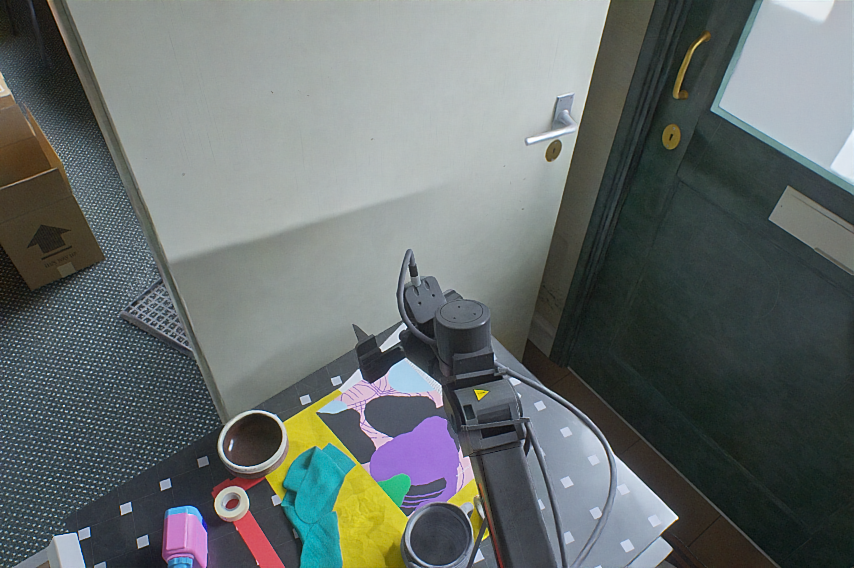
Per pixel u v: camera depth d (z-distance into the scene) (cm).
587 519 116.9
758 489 172.8
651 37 134.4
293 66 105.4
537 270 180.2
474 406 70.1
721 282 152.2
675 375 179.7
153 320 226.4
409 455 123.5
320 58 106.4
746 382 160.0
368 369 81.8
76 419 203.7
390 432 126.4
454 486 119.9
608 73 150.1
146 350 220.8
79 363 216.7
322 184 125.3
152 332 225.3
